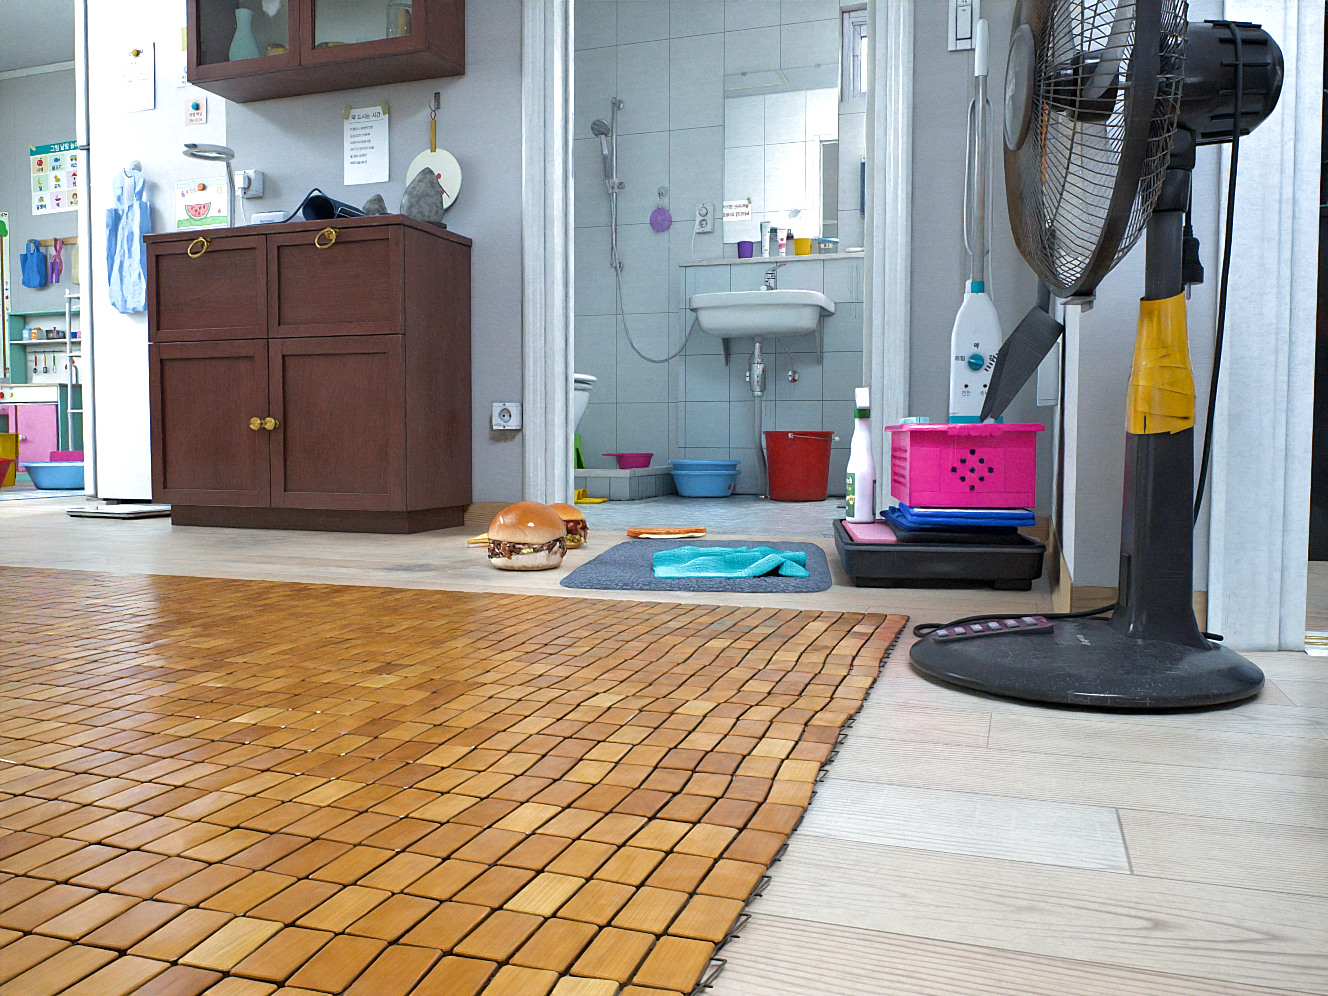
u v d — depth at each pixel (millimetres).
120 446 3442
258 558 2076
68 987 447
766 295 3948
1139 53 850
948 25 2403
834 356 4315
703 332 4490
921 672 1084
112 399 3442
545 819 649
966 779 743
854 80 4449
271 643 1196
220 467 2725
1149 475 1036
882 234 2478
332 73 2794
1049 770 763
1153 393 1031
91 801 675
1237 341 1177
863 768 768
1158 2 842
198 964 466
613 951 481
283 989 445
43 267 5777
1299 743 829
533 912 521
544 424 2781
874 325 2495
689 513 3356
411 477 2576
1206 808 683
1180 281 1042
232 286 2684
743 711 908
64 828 626
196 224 3295
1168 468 1033
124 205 3353
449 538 2502
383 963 468
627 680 1020
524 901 533
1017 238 1136
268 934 495
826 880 572
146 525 2833
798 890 560
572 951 481
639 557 1994
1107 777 747
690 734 837
